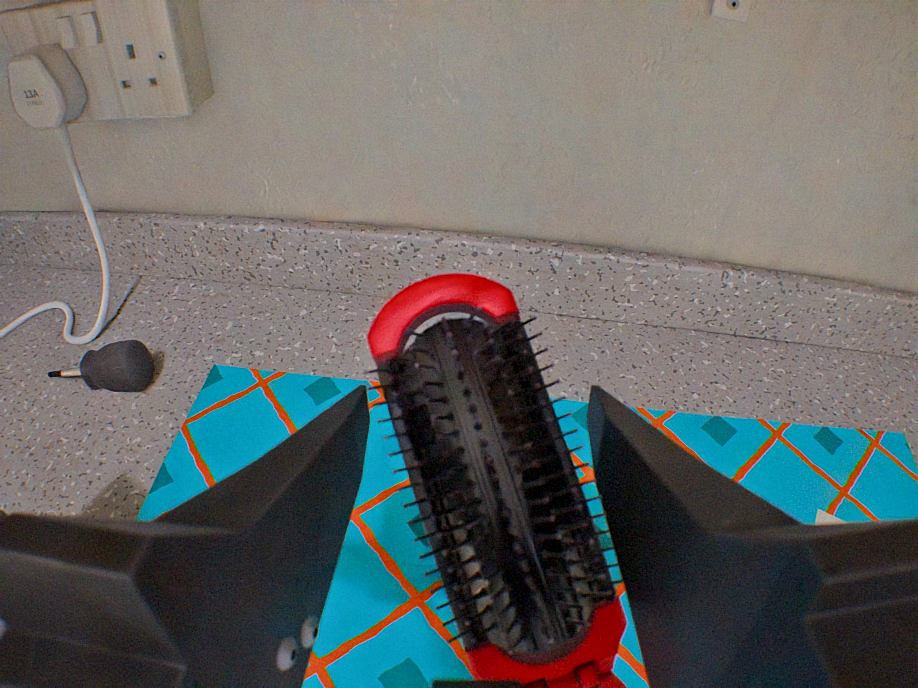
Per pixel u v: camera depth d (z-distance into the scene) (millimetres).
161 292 437
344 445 107
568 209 376
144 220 411
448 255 396
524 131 341
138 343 348
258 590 74
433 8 293
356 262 412
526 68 312
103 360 335
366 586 268
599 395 117
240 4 300
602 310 411
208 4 300
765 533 61
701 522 72
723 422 346
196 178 397
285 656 80
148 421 340
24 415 336
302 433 101
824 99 286
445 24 299
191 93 315
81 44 288
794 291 370
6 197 430
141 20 277
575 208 374
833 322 383
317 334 403
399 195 387
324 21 305
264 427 340
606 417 108
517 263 393
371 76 327
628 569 98
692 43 283
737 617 60
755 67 284
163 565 53
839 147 305
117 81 307
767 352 397
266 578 77
